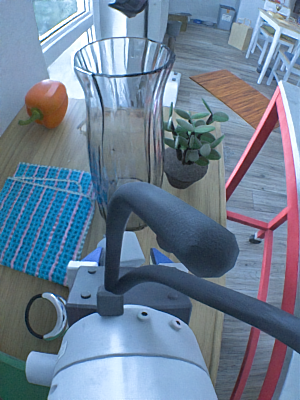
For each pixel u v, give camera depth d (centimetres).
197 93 185.6
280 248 111.4
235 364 79.9
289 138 36.2
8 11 27.1
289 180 32.9
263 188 133.0
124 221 6.3
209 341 21.0
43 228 26.4
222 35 289.6
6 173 32.2
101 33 113.3
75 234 26.3
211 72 208.1
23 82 39.8
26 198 28.6
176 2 313.1
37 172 31.6
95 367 6.3
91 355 6.9
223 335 88.0
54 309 22.4
